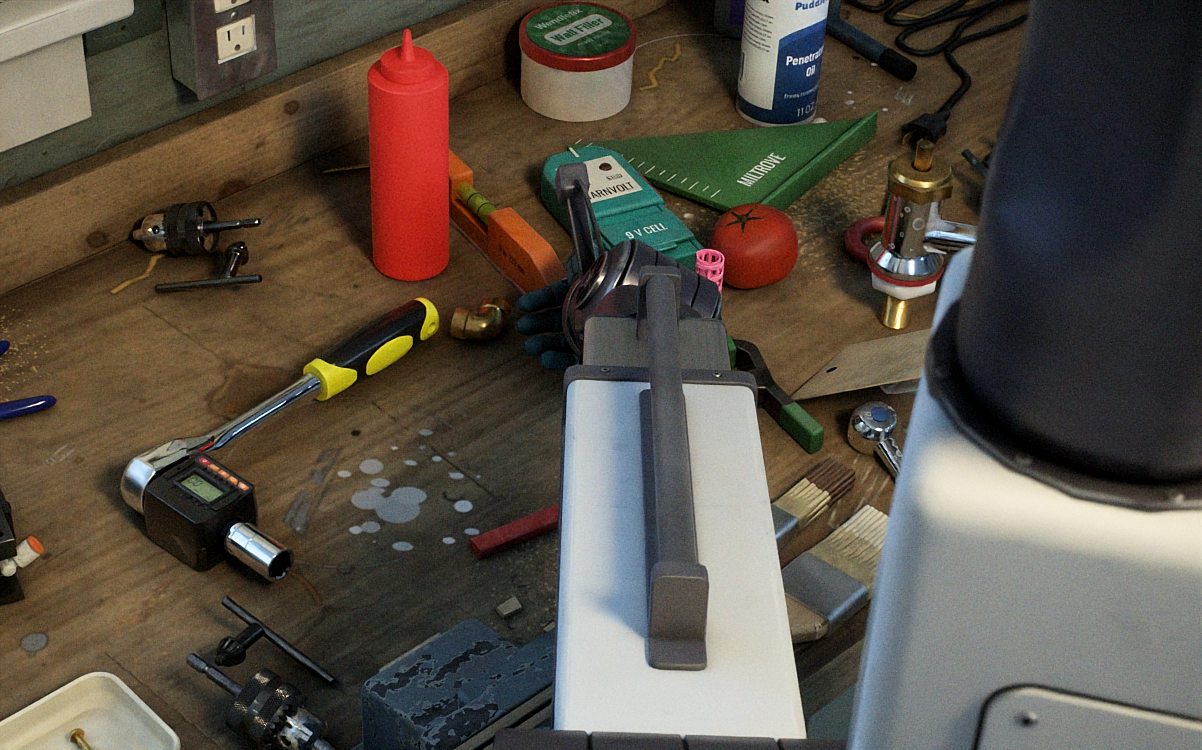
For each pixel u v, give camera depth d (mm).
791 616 1278
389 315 1465
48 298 1521
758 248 1523
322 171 1663
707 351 1119
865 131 1717
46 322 1499
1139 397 343
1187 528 350
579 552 896
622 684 802
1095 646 364
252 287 1541
